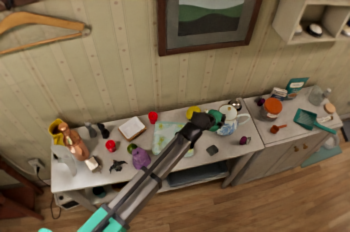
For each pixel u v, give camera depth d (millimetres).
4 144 1253
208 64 1135
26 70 883
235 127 1206
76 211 1759
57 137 1094
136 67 1041
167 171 780
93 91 1097
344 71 1491
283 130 1316
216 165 1666
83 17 773
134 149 1093
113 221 652
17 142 1271
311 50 1215
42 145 1363
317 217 1747
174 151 802
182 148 809
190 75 1172
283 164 1697
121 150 1206
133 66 1032
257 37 1052
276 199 1848
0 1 595
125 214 673
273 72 1309
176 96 1287
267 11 933
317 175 1961
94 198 1512
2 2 611
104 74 1027
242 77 1283
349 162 2027
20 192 1647
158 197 1855
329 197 1840
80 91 1074
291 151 1467
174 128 1237
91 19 788
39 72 913
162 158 740
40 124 1193
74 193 1203
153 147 1183
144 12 822
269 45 1114
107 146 1158
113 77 1056
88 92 1094
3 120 1084
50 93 1030
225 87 1324
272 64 1246
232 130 1201
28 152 1389
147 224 1732
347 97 1880
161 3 781
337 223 1706
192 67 1127
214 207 1817
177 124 1251
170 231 1708
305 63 1306
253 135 1272
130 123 1258
